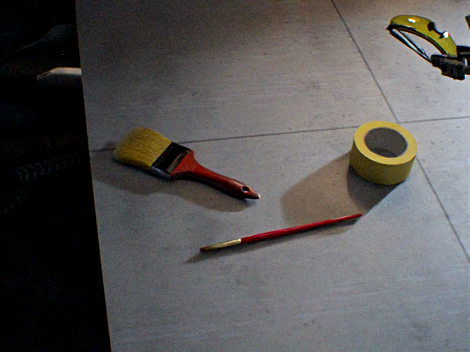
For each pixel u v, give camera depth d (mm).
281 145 1423
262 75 1570
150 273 1198
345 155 1413
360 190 1351
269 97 1521
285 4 1768
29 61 2224
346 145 1433
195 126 1448
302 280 1204
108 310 1144
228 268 1213
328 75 1583
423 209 1326
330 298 1182
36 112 2537
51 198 2355
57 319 2044
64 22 2323
